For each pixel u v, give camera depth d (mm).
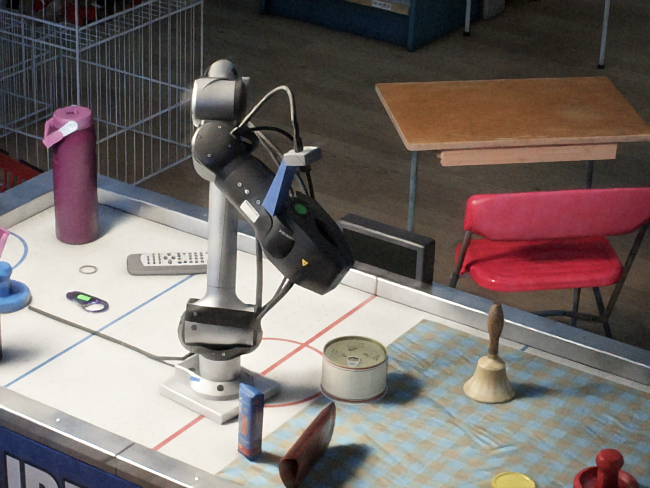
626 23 6869
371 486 2507
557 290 4760
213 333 2646
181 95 5978
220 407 2656
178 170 5401
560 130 4060
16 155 5463
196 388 2683
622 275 3960
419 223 5116
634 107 6036
